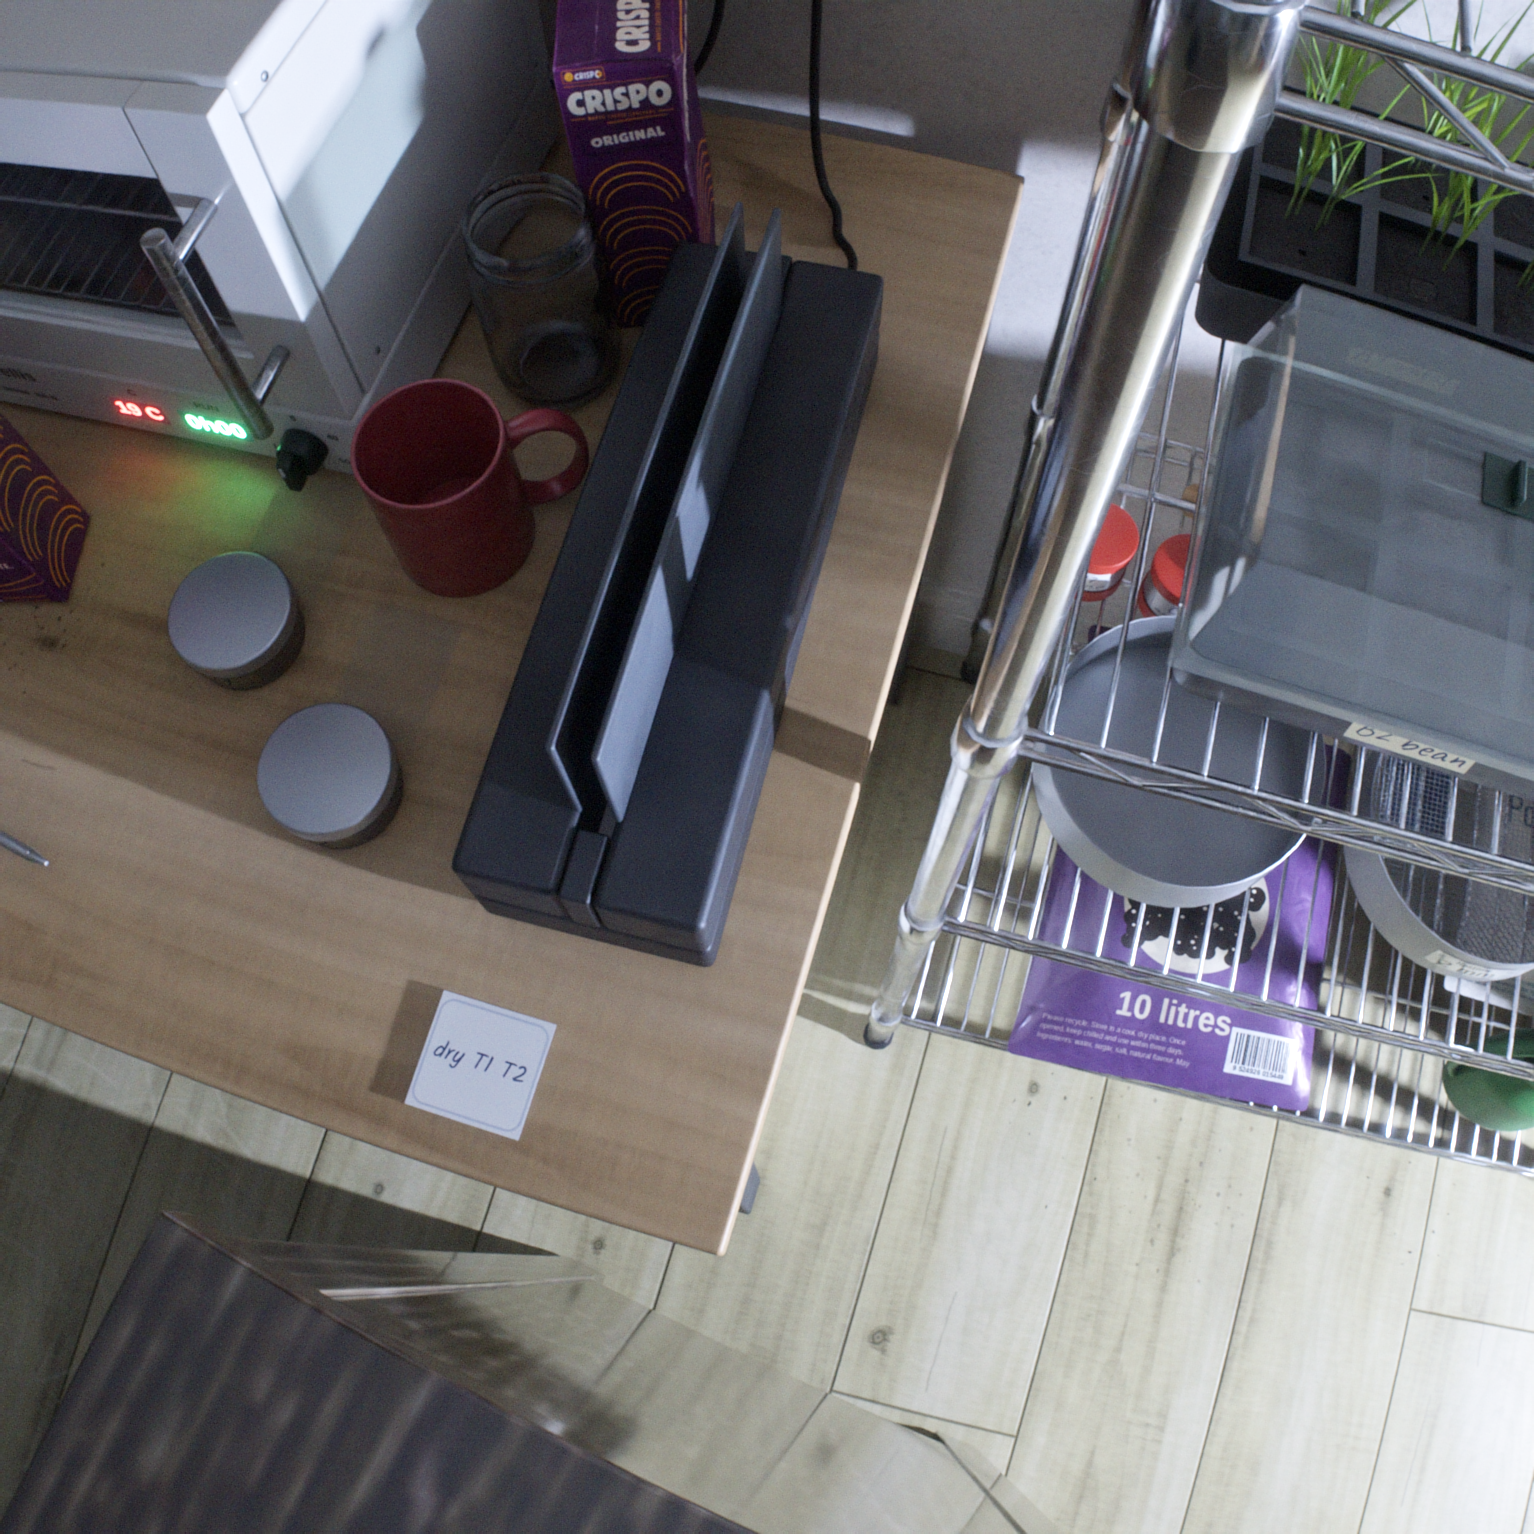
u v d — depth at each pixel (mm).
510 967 676
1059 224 923
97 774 717
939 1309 1302
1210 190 283
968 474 1251
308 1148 1366
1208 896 893
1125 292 320
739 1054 659
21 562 704
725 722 631
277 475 785
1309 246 639
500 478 682
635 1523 413
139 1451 419
